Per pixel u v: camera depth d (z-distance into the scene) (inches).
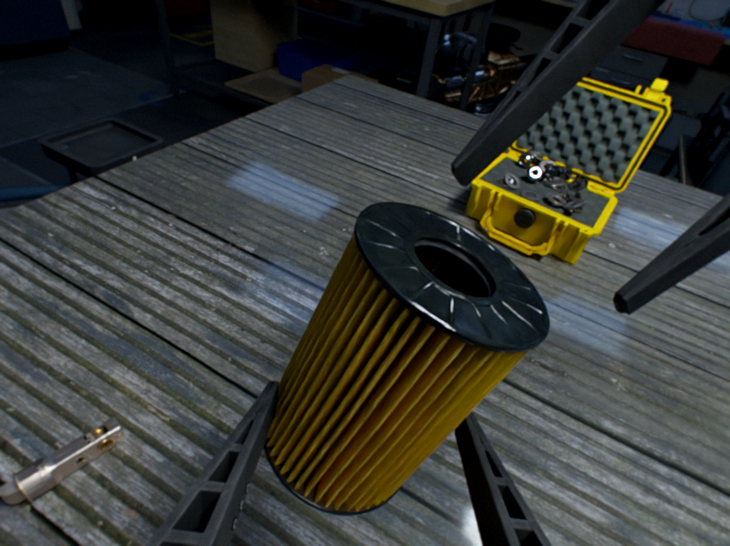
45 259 20.17
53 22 115.37
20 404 14.96
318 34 172.50
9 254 20.09
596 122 27.16
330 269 22.42
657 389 19.44
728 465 17.04
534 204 25.09
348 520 13.67
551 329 21.38
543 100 6.92
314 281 21.58
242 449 5.15
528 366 19.40
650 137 25.97
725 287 26.18
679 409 18.77
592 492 15.45
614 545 14.21
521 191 26.27
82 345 17.04
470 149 6.92
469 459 6.05
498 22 157.50
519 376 18.91
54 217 22.46
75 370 16.20
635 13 6.67
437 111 41.54
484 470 5.45
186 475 13.99
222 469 5.00
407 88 94.62
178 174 27.10
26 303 18.16
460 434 6.65
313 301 20.55
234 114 106.35
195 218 24.03
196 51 137.10
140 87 110.57
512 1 151.93
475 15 159.81
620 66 123.17
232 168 28.53
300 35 167.75
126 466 13.94
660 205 33.19
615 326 22.19
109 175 25.97
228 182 27.21
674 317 23.39
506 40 138.14
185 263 21.27
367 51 164.09
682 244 4.76
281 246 23.26
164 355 17.21
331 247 23.79
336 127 35.60
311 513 13.67
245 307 19.68
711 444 17.66
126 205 24.04
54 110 95.11
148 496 13.39
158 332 18.00
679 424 18.18
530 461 16.01
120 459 14.08
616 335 21.70
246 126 33.44
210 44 144.26
